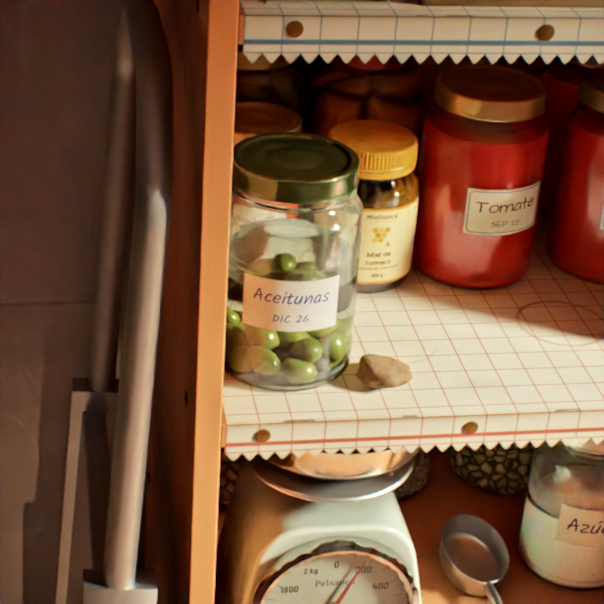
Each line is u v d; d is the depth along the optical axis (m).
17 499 1.308
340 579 0.989
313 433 0.880
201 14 0.771
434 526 1.206
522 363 0.951
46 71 1.123
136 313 0.826
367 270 1.009
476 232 1.011
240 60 1.040
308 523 0.973
